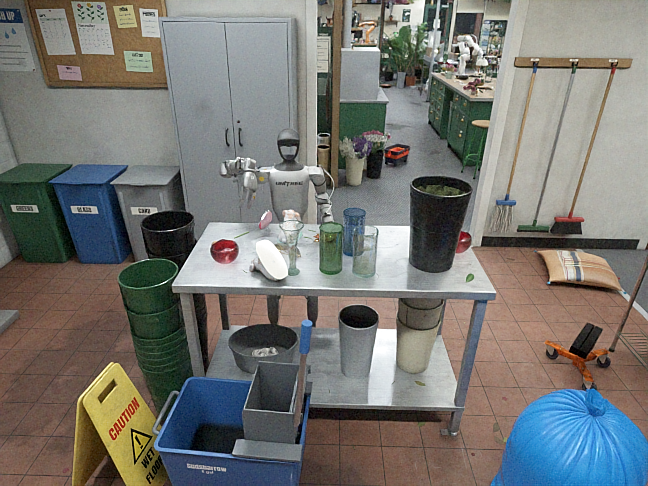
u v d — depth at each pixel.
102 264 3.579
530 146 3.496
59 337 2.777
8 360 2.591
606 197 3.677
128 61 3.269
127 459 1.708
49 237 3.470
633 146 3.475
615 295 3.251
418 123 8.278
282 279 1.808
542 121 3.404
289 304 3.113
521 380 2.487
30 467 1.987
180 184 3.547
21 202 3.324
